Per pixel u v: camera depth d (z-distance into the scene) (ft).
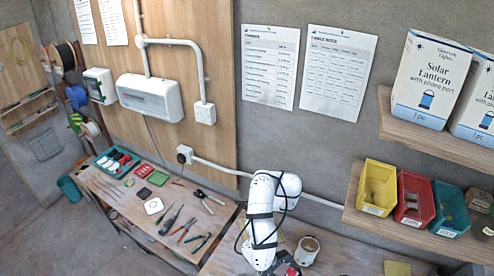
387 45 1.787
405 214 1.856
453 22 1.355
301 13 2.024
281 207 2.941
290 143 2.984
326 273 2.935
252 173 3.673
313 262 3.098
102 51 3.676
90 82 4.008
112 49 3.497
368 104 2.194
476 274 2.043
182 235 3.632
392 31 1.696
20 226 5.931
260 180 2.224
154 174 4.880
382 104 1.614
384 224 1.808
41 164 6.343
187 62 2.875
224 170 3.592
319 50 2.137
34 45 5.013
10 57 4.447
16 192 7.213
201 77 2.789
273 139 3.084
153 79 3.253
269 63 2.487
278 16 2.148
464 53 0.977
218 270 3.033
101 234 6.210
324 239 3.413
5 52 4.261
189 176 4.705
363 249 3.195
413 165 2.251
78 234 6.093
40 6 4.346
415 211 1.860
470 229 1.601
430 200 1.738
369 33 1.816
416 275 2.681
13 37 4.331
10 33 4.207
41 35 5.131
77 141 7.583
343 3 1.781
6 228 5.727
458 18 1.312
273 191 2.209
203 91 2.910
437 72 1.136
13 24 4.261
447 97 1.168
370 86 2.084
